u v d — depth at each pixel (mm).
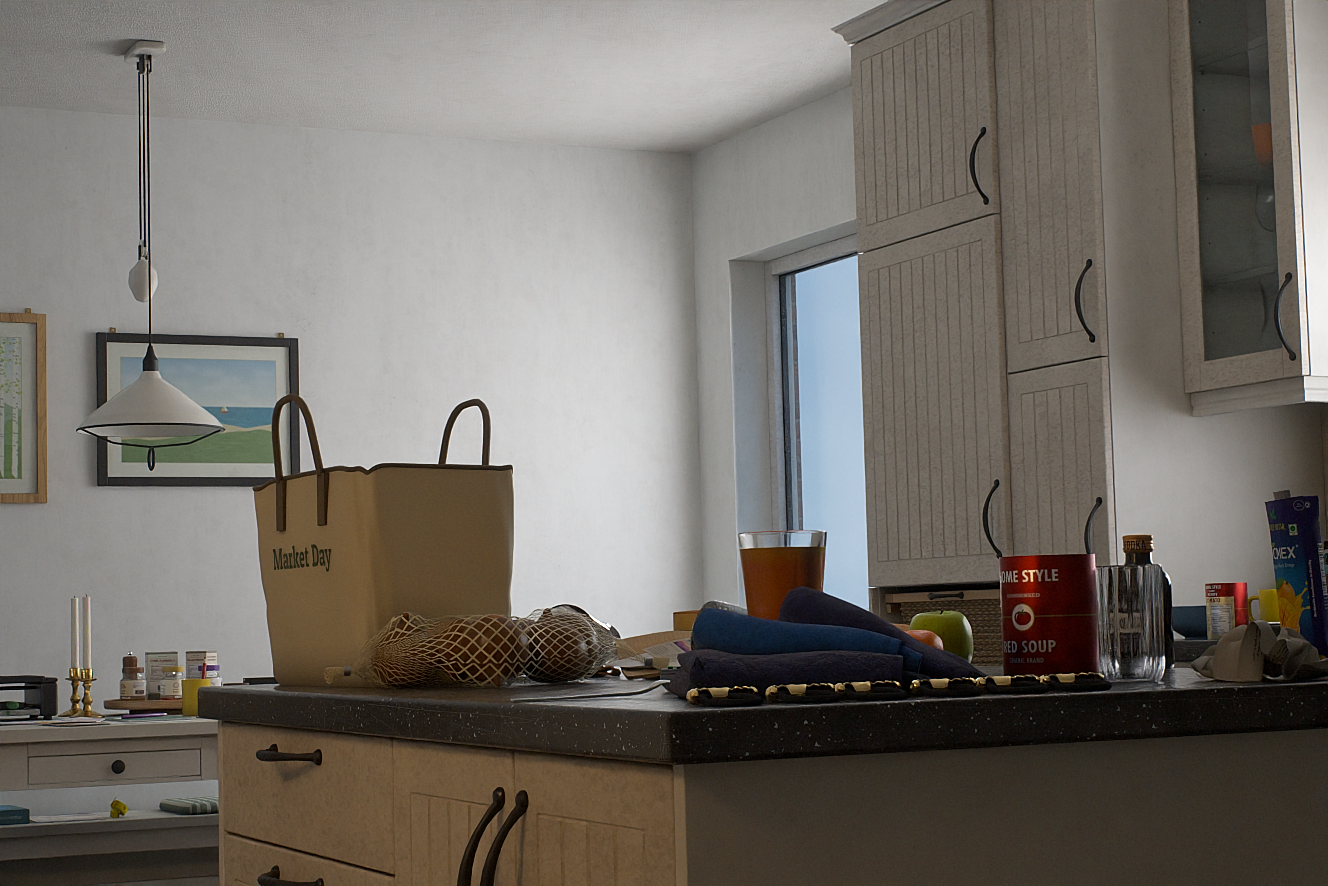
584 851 1812
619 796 1755
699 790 1661
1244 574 4977
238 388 7155
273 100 6947
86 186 7013
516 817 1914
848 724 1695
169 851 6960
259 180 7248
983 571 5217
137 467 7001
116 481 6958
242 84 6734
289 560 2690
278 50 6352
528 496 7553
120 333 6999
